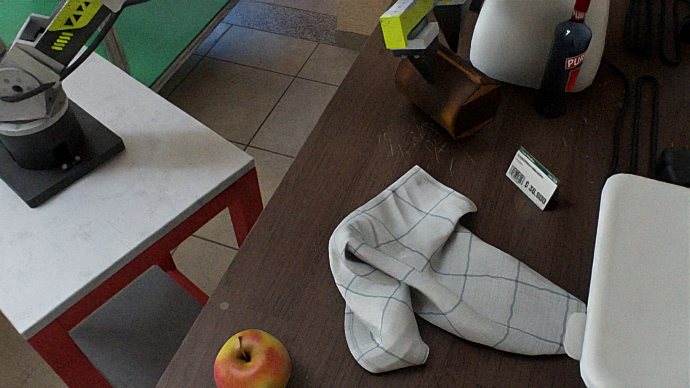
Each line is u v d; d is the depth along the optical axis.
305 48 2.366
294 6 2.576
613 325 0.442
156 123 0.821
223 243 1.728
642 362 0.422
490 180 0.646
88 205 0.723
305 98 2.159
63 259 0.670
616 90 0.745
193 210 0.729
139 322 1.199
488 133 0.696
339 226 0.577
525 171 0.625
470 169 0.657
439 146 0.682
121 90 0.871
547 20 0.677
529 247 0.586
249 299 0.551
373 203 0.619
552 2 0.665
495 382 0.494
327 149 0.682
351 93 0.748
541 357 0.508
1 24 2.115
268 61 2.313
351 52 2.343
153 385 1.110
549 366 0.502
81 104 0.852
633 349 0.429
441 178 0.649
